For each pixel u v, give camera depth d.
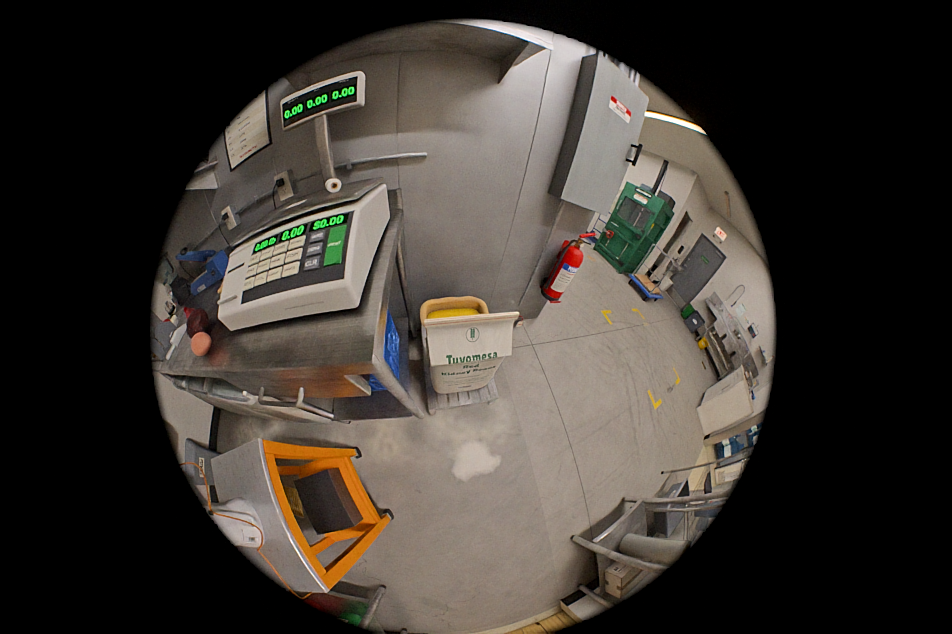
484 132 0.402
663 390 1.153
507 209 0.699
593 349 1.395
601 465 0.797
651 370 1.304
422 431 0.914
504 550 0.501
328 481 0.447
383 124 0.313
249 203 0.280
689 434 0.786
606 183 0.486
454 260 0.898
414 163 0.472
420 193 0.580
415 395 1.038
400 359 0.940
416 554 0.460
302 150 0.265
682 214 1.233
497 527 0.600
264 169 0.226
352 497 0.489
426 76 0.180
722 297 1.158
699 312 1.888
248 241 0.182
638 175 1.694
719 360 1.296
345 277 0.212
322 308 0.231
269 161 0.215
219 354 0.154
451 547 0.512
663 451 0.762
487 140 0.431
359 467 0.729
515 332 1.417
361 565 0.330
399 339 1.016
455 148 0.449
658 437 0.856
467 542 0.538
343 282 0.210
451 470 0.798
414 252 0.809
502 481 0.773
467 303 0.982
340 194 0.221
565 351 1.351
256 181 0.240
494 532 0.581
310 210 0.207
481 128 0.387
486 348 0.593
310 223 0.208
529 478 0.783
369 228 0.291
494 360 0.636
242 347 0.181
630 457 0.798
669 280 2.598
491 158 0.496
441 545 0.516
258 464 0.174
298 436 0.733
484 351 0.594
